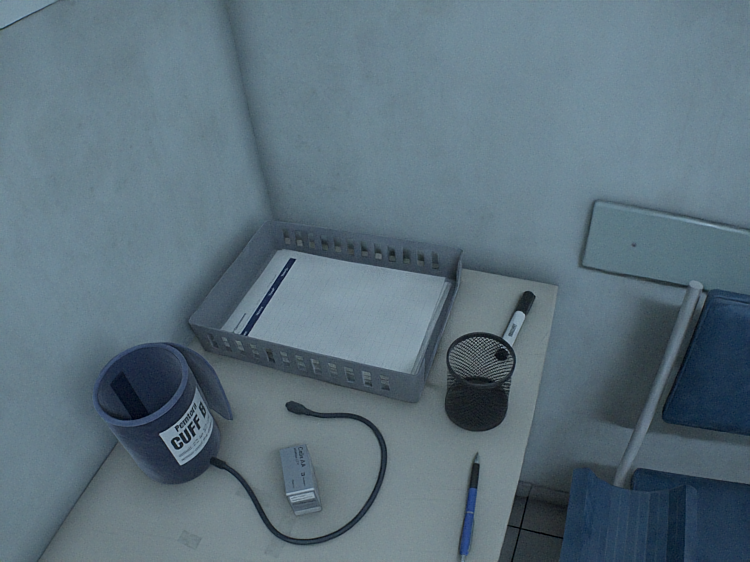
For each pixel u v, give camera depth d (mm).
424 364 688
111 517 618
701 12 517
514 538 1277
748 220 660
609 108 648
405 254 954
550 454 1197
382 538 581
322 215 965
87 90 551
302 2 703
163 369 665
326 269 901
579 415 1069
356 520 594
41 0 453
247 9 738
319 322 818
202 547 586
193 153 758
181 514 619
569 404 1058
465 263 917
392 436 679
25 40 453
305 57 763
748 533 746
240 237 921
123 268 670
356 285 866
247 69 811
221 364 793
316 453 671
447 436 671
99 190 605
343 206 933
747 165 612
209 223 830
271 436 695
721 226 674
